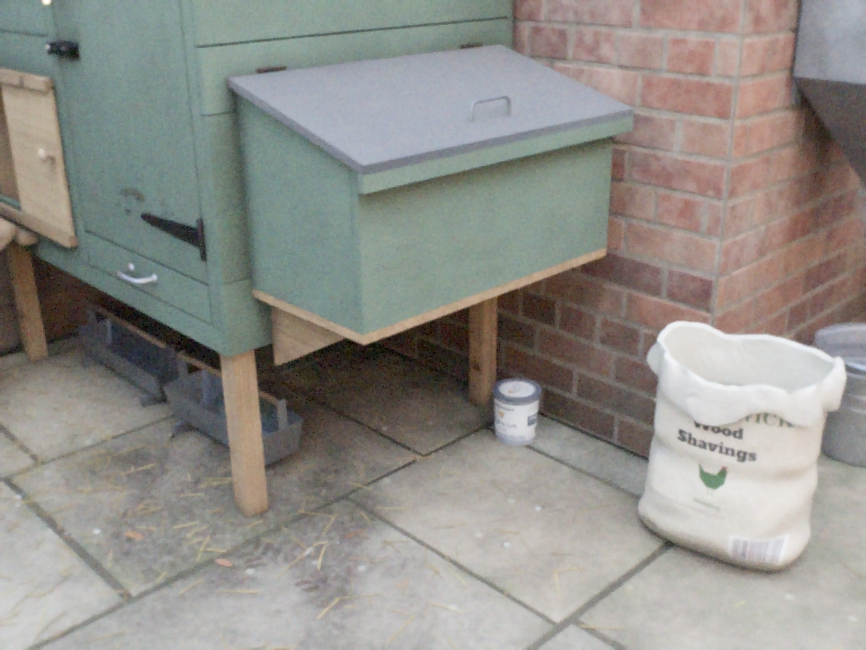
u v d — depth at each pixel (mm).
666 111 1918
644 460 2193
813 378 1790
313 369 2676
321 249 1609
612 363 2201
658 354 1788
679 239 1976
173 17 1636
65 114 2066
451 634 1651
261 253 1751
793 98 1943
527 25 2113
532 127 1704
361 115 1608
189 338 2890
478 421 2380
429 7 1931
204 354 2778
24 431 2351
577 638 1639
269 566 1836
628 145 2007
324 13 1757
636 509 2005
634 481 2109
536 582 1783
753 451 1695
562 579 1790
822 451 2218
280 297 1744
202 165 1698
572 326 2255
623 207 2056
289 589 1770
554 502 2034
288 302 1729
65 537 1921
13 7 2118
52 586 1780
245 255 1780
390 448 2256
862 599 1719
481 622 1679
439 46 1979
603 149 1920
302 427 2357
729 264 1953
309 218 1610
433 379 2607
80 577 1805
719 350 1901
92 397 2523
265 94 1612
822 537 1900
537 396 2222
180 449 2260
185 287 1872
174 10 1627
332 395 2524
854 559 1831
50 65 2055
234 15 1628
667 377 1744
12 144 2304
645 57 1914
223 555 1877
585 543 1895
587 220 1946
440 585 1777
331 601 1737
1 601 1739
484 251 1747
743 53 1773
